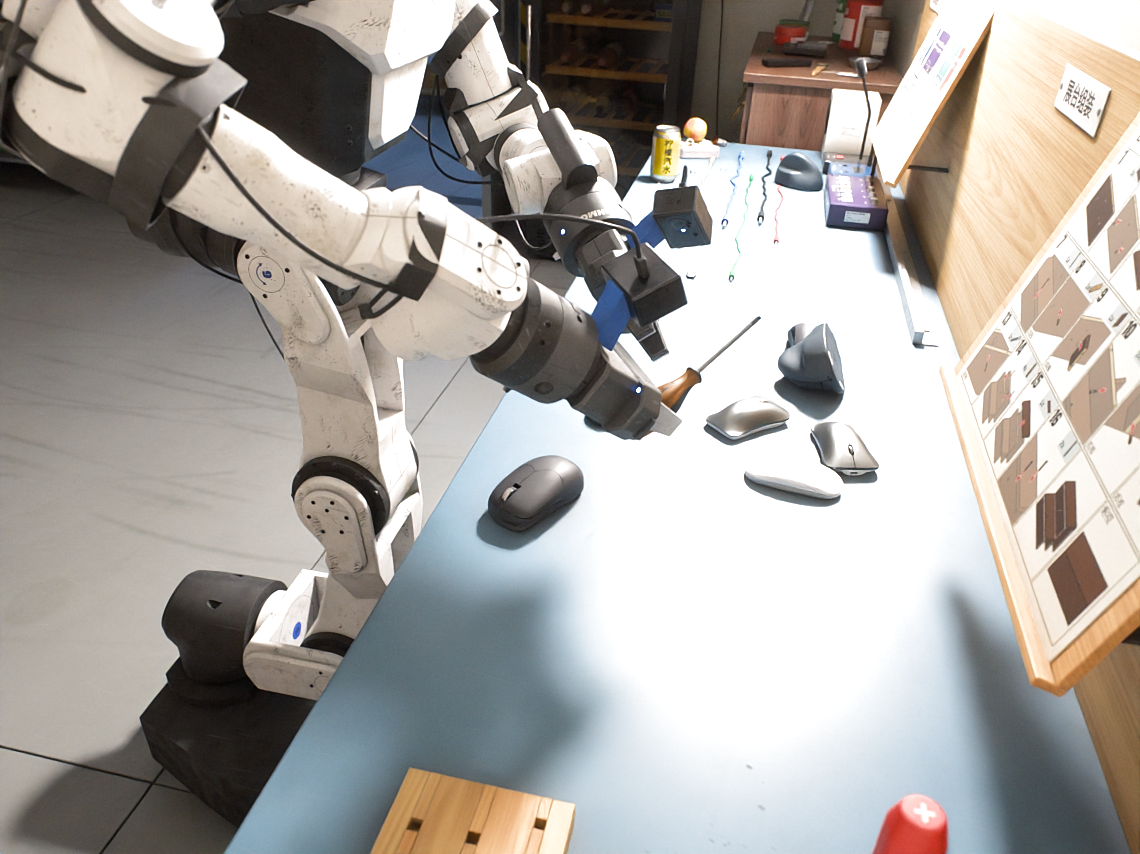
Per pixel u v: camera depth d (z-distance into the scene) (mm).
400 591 827
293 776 652
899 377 1253
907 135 1639
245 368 2828
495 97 1175
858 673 764
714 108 3901
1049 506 659
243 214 533
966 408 875
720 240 1724
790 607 832
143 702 1674
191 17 498
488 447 1048
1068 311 759
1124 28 915
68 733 1606
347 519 1183
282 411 2610
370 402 1131
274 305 1046
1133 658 665
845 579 871
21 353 2848
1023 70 1204
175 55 480
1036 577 637
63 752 1571
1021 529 683
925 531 944
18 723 1620
